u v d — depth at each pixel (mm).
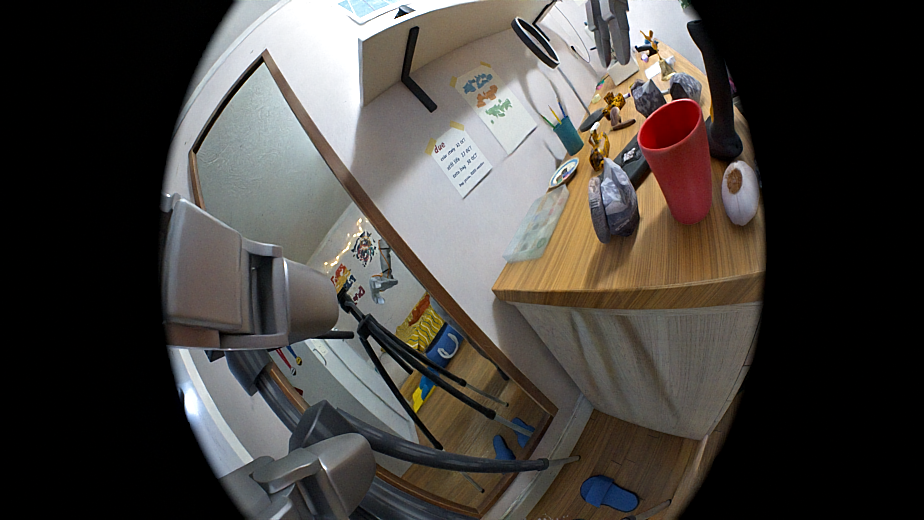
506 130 617
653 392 270
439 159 523
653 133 159
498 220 572
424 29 384
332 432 115
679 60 213
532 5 612
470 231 537
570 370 561
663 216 176
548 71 783
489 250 552
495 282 521
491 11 499
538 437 533
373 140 463
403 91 503
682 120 112
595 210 215
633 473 314
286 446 280
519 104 658
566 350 484
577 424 625
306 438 93
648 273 167
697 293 99
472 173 552
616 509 254
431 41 451
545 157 676
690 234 123
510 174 605
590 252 287
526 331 575
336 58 428
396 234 441
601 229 217
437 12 355
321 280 65
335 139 425
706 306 90
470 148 560
